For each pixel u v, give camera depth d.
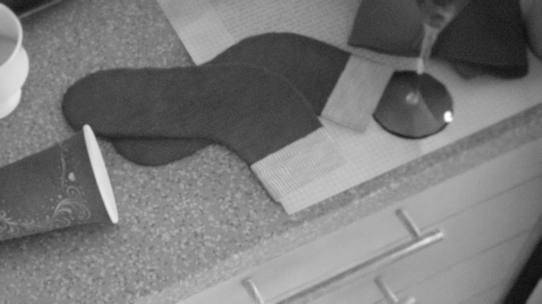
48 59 0.943
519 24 0.924
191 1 0.970
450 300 1.295
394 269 1.111
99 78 0.927
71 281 0.833
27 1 0.963
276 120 0.897
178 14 0.963
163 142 0.891
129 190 0.873
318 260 0.994
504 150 0.913
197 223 0.855
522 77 0.912
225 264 0.842
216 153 0.888
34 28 0.961
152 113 0.899
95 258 0.843
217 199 0.866
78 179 0.802
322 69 0.922
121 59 0.940
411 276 1.154
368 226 0.982
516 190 1.084
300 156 0.879
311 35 0.946
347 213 0.869
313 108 0.903
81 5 0.973
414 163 0.877
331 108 0.902
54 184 0.805
